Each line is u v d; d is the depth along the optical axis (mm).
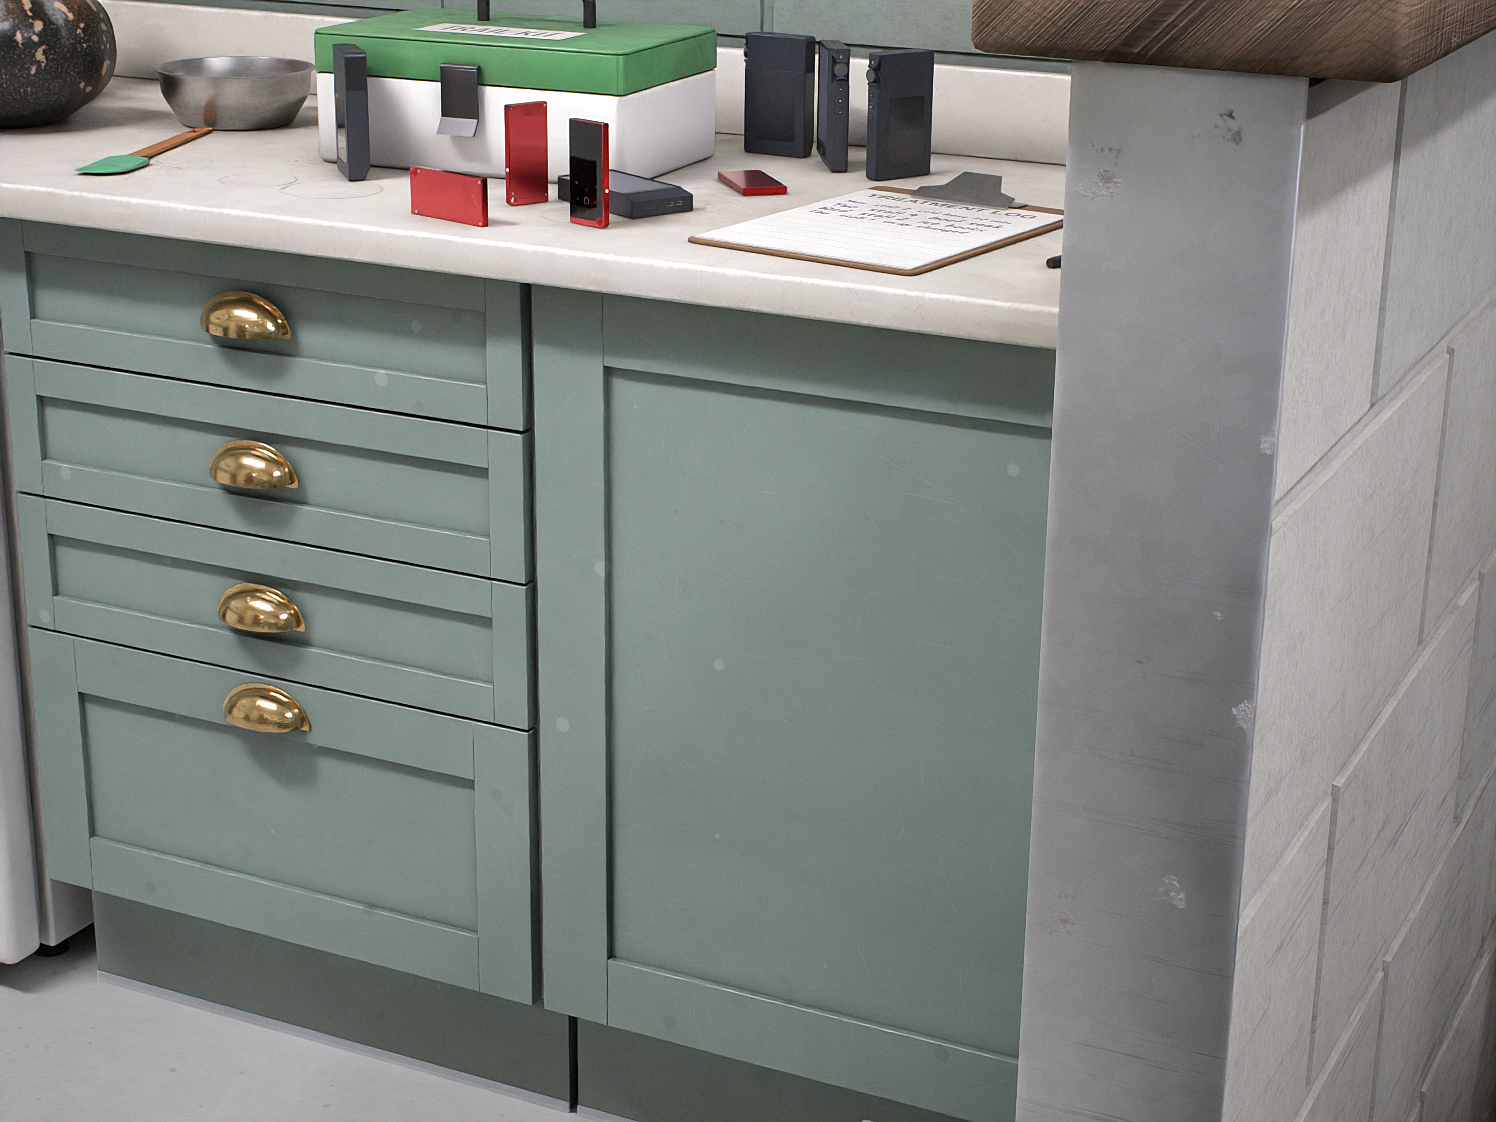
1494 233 1532
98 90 2677
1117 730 1177
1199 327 1103
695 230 2205
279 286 2324
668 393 2172
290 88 2670
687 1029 2351
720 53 2674
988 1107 2227
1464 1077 2012
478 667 2348
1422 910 1686
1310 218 1104
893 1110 2353
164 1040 2655
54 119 2664
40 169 2442
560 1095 2529
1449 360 1472
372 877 2481
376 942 2493
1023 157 2557
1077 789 1195
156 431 2440
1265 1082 1309
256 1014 2686
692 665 2241
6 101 2599
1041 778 1202
